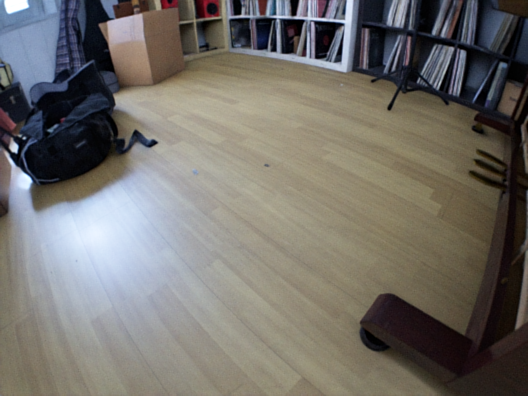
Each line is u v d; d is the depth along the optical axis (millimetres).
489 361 231
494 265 416
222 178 832
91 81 1135
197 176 845
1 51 1375
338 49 1834
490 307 328
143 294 519
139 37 1527
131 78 1756
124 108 1417
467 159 918
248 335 457
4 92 1310
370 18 1688
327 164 882
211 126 1134
